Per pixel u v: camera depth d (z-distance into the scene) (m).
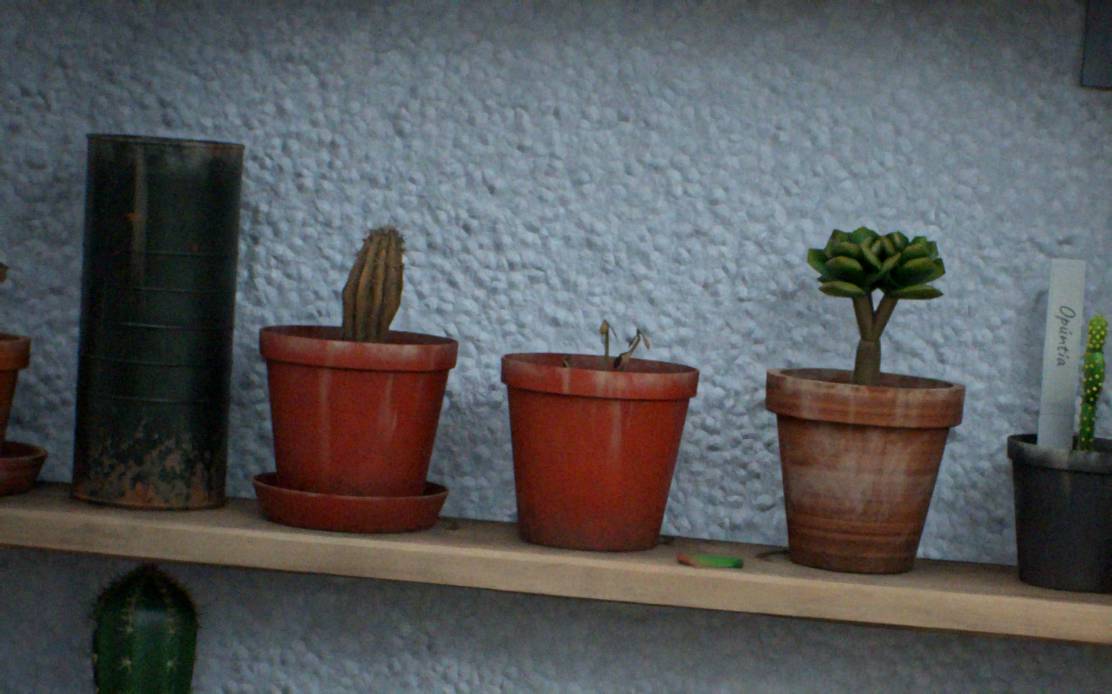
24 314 1.480
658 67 1.436
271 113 1.456
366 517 1.377
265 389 1.474
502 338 1.459
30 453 1.458
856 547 1.373
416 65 1.447
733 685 1.470
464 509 1.472
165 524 1.371
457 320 1.460
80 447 1.413
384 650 1.484
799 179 1.436
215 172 1.394
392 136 1.453
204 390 1.408
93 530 1.373
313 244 1.463
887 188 1.433
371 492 1.384
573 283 1.453
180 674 1.430
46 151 1.468
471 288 1.458
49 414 1.486
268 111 1.456
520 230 1.452
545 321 1.456
